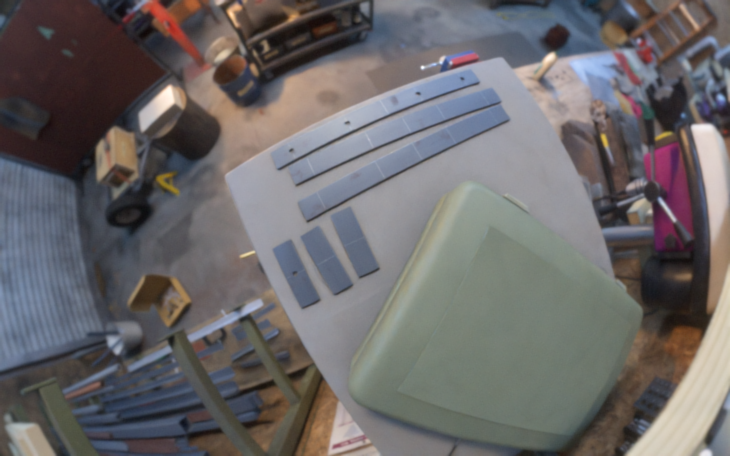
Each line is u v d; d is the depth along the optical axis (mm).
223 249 1568
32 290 744
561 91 756
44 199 1064
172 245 1571
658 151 237
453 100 291
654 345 233
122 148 1211
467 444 257
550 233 204
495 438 186
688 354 144
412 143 286
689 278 171
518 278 198
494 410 188
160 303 1528
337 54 1684
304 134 288
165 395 717
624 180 491
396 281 263
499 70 300
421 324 197
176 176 1613
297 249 280
